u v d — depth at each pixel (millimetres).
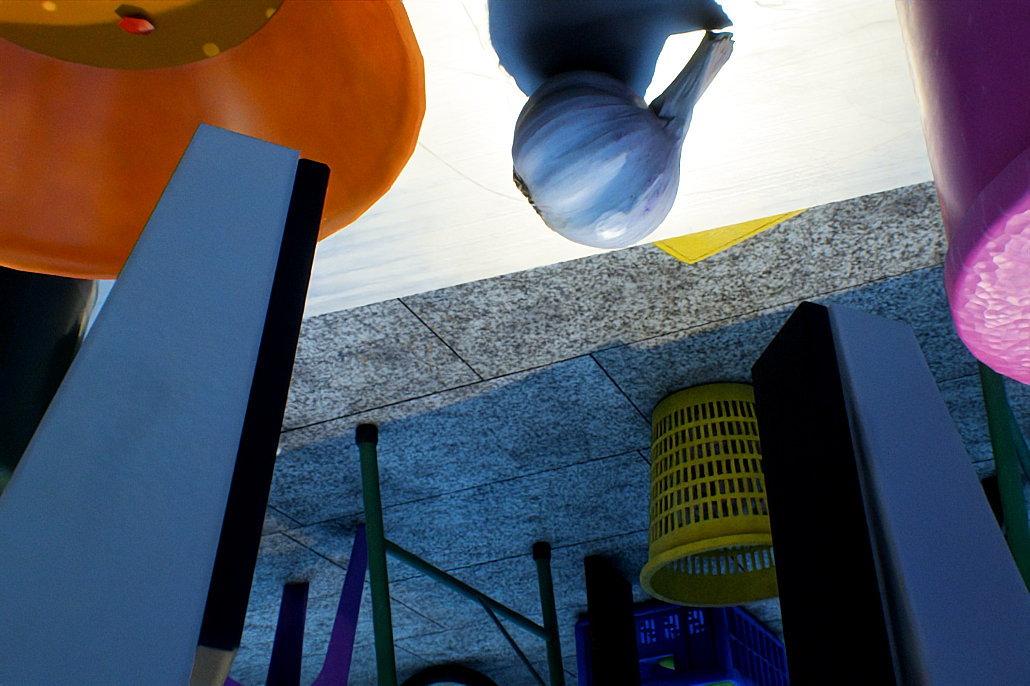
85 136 349
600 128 354
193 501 57
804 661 73
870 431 77
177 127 351
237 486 61
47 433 57
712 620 2378
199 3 332
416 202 441
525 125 359
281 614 2244
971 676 66
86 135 349
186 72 350
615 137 353
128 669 51
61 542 54
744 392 1693
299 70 334
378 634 1610
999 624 70
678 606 2417
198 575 55
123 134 351
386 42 295
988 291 281
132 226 351
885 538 72
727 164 431
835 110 410
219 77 348
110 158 350
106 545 54
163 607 53
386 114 312
